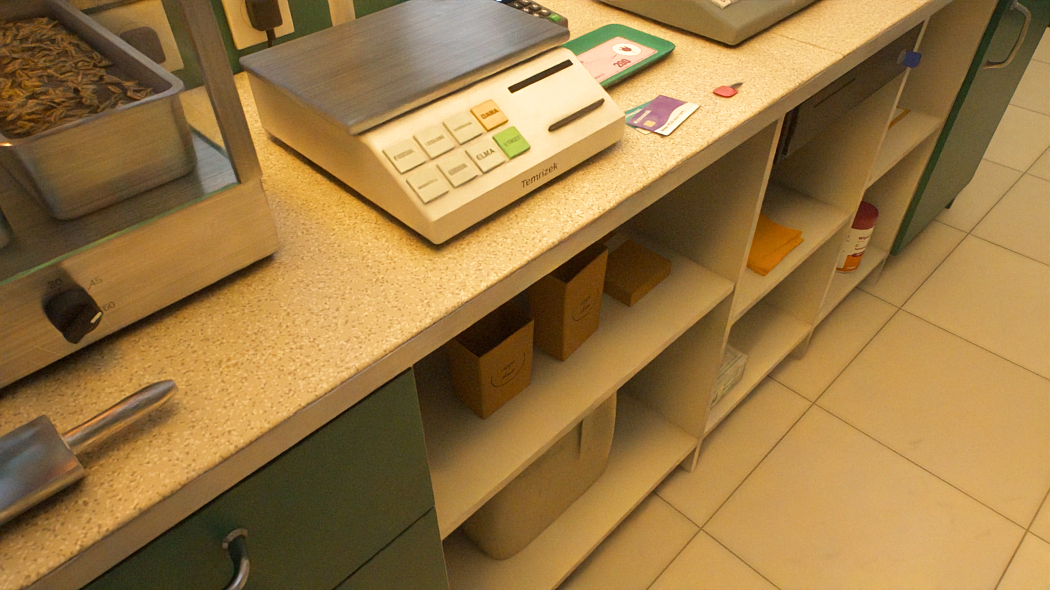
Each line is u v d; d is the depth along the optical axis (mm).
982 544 1434
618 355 1075
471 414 996
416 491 734
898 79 1308
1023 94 2795
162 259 590
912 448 1600
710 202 1148
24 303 530
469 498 899
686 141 833
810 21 1082
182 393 560
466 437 967
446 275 661
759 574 1388
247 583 608
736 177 1088
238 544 558
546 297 999
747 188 1084
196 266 615
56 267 534
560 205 741
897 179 1807
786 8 1060
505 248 690
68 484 487
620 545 1433
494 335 1019
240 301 637
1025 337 1848
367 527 700
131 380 571
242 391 561
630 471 1420
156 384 527
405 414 655
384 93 700
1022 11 1509
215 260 625
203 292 646
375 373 592
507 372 966
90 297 554
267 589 632
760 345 1670
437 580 866
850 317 1905
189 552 541
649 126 853
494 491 917
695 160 823
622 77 930
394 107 685
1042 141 2542
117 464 513
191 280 618
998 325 1880
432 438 966
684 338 1352
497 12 848
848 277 1843
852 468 1562
